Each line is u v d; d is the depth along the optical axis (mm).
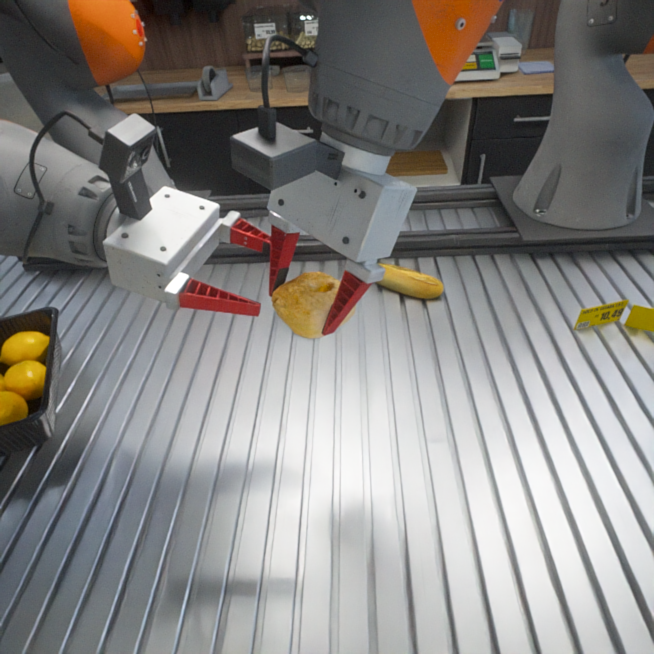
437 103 336
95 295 911
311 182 380
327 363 729
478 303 815
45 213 422
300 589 496
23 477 620
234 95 1868
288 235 434
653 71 1735
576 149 835
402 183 376
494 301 816
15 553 534
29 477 609
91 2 699
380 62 303
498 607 460
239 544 525
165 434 647
